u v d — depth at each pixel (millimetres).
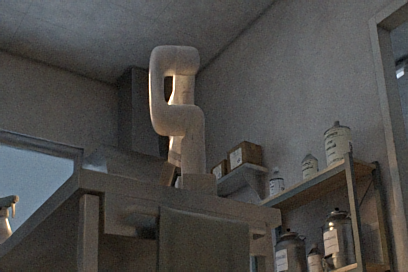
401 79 5312
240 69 4423
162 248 1281
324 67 3625
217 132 4580
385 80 3187
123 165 4353
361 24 3403
